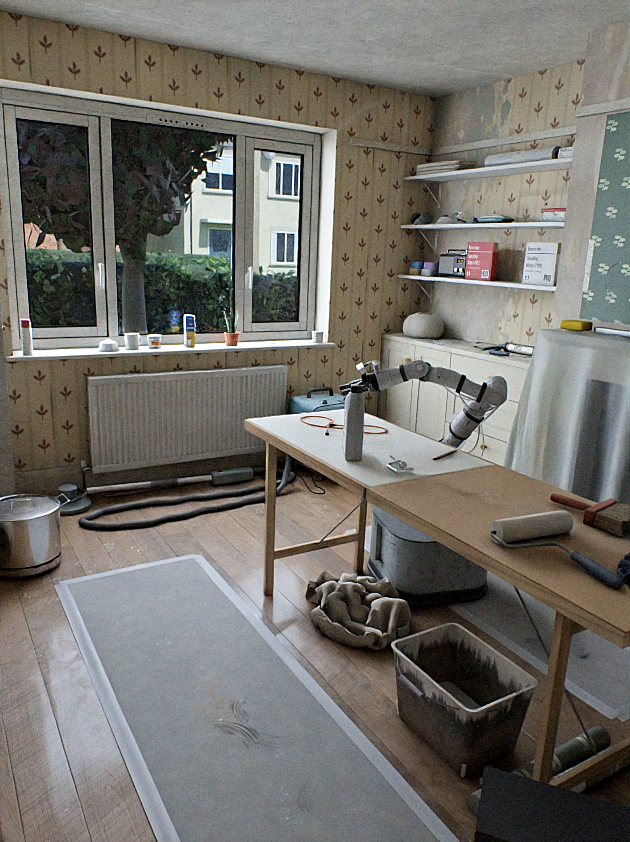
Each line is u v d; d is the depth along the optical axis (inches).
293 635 99.27
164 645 95.24
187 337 159.31
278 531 135.73
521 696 73.59
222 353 163.63
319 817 67.33
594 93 122.65
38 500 118.25
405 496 76.71
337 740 78.10
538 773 60.80
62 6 120.34
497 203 163.22
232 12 119.93
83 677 87.76
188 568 118.29
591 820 50.89
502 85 158.38
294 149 168.84
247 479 163.43
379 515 115.05
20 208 140.07
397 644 81.52
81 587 110.39
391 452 93.48
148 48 138.68
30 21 126.84
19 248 141.75
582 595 55.55
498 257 164.60
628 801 71.06
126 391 149.58
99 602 105.99
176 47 141.48
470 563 108.56
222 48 141.83
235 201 164.35
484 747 73.17
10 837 63.86
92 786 70.24
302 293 179.83
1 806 67.31
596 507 70.87
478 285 171.38
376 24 123.19
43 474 147.41
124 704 82.75
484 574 111.08
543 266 144.61
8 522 109.15
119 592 109.24
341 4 113.95
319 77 159.78
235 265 168.09
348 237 174.44
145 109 147.80
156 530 133.84
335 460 88.87
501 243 163.33
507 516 71.96
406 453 93.33
